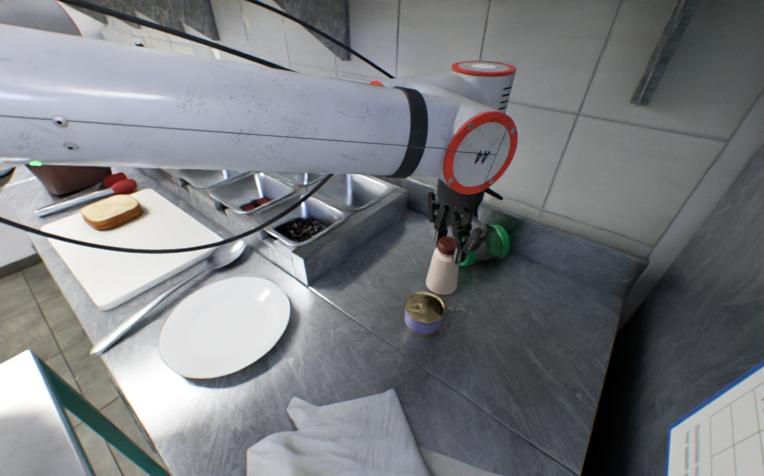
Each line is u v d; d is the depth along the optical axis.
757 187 0.390
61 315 1.686
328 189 0.849
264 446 0.396
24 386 0.508
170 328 0.535
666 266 0.587
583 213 0.633
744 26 0.407
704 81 0.450
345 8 0.752
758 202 0.369
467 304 0.603
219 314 0.571
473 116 0.270
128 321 0.552
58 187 0.898
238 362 0.487
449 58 0.657
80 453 0.444
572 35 0.517
